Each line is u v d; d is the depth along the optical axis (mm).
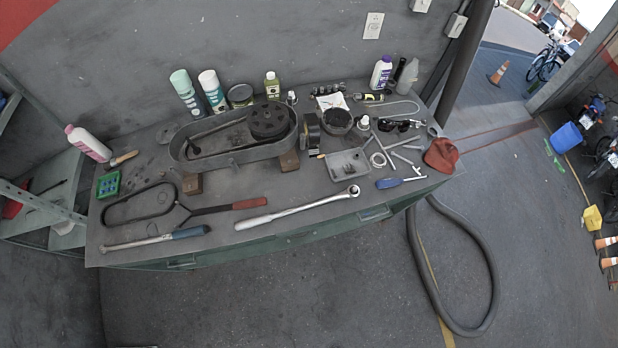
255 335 1101
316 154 705
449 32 693
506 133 1947
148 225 574
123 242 540
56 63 344
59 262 810
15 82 266
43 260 677
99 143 620
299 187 651
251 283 1265
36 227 459
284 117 603
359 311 1185
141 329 1022
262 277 1287
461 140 1846
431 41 771
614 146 1116
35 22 205
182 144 659
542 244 1298
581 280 1015
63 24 273
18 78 272
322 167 684
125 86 565
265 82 715
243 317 1154
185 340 1037
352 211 617
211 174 666
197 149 637
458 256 1329
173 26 470
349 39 706
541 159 1793
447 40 772
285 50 689
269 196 636
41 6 188
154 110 717
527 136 1961
